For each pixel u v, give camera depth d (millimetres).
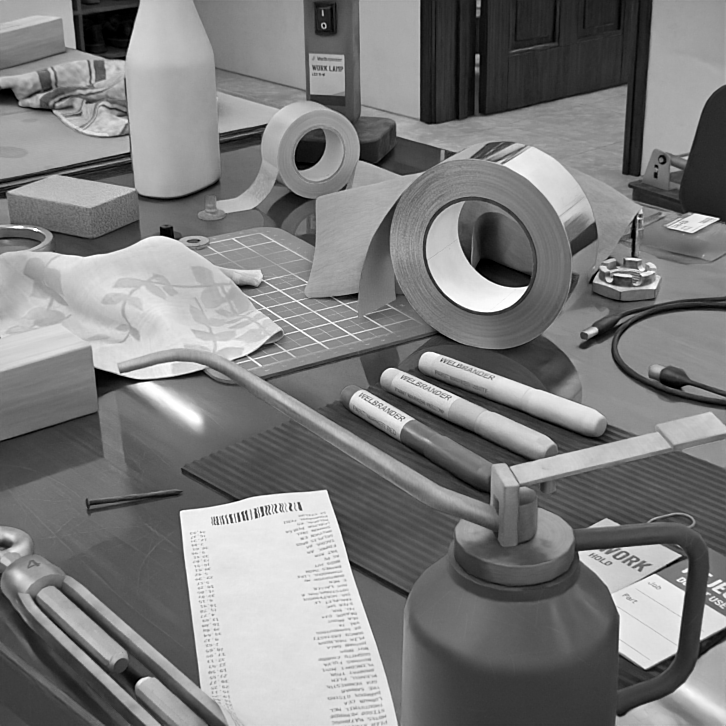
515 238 1012
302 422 458
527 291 883
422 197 896
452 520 705
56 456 783
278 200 1229
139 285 937
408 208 904
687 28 3657
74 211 1135
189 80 1210
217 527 707
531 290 882
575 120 4523
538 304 884
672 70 3731
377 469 471
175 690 565
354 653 606
